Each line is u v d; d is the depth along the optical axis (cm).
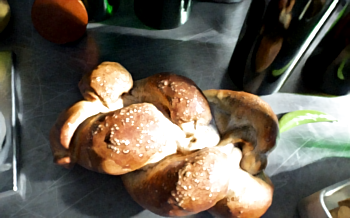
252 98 25.4
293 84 33.8
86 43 34.9
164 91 23.1
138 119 21.1
